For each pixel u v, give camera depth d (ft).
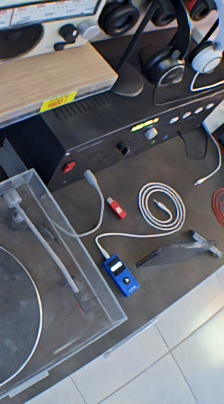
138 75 2.675
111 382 5.611
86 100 2.554
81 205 3.111
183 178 3.348
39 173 2.847
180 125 3.172
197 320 6.064
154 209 3.208
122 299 2.956
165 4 1.870
